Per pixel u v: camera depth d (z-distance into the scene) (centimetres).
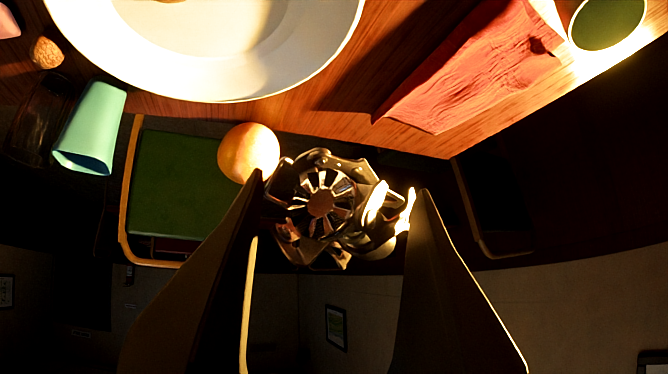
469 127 37.2
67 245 314.0
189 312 5.8
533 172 101.9
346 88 28.7
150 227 64.5
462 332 6.4
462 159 83.8
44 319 231.1
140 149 66.2
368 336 215.8
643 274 53.3
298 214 10.1
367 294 227.3
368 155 169.1
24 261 208.0
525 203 92.9
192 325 5.5
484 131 38.3
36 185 242.7
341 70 25.8
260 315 404.6
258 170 9.7
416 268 9.8
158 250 145.3
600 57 20.3
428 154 46.6
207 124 165.1
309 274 391.6
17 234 197.9
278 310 419.0
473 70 25.1
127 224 61.6
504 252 73.4
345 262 13.2
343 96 30.1
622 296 58.8
